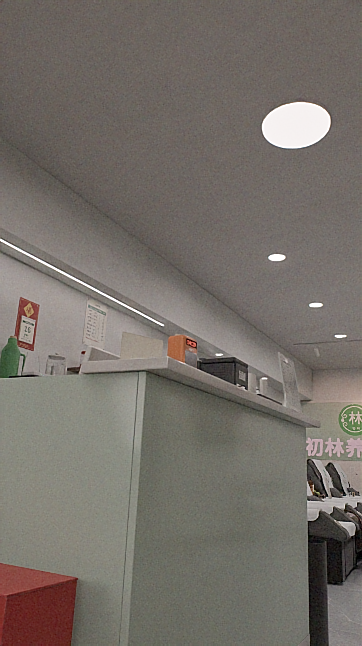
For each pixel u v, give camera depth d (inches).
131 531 44.76
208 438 59.33
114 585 44.15
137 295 177.56
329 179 138.42
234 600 61.84
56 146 130.15
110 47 98.25
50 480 50.46
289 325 276.68
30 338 145.30
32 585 39.33
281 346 323.30
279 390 347.97
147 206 157.94
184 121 118.29
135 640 43.19
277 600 75.44
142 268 182.11
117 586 43.99
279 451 82.35
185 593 51.43
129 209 160.37
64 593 41.41
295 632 81.69
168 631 47.96
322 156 128.58
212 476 59.39
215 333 234.29
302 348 325.63
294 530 85.87
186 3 88.04
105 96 111.51
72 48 98.94
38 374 122.88
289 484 85.59
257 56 98.59
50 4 89.55
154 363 47.61
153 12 90.14
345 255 185.50
